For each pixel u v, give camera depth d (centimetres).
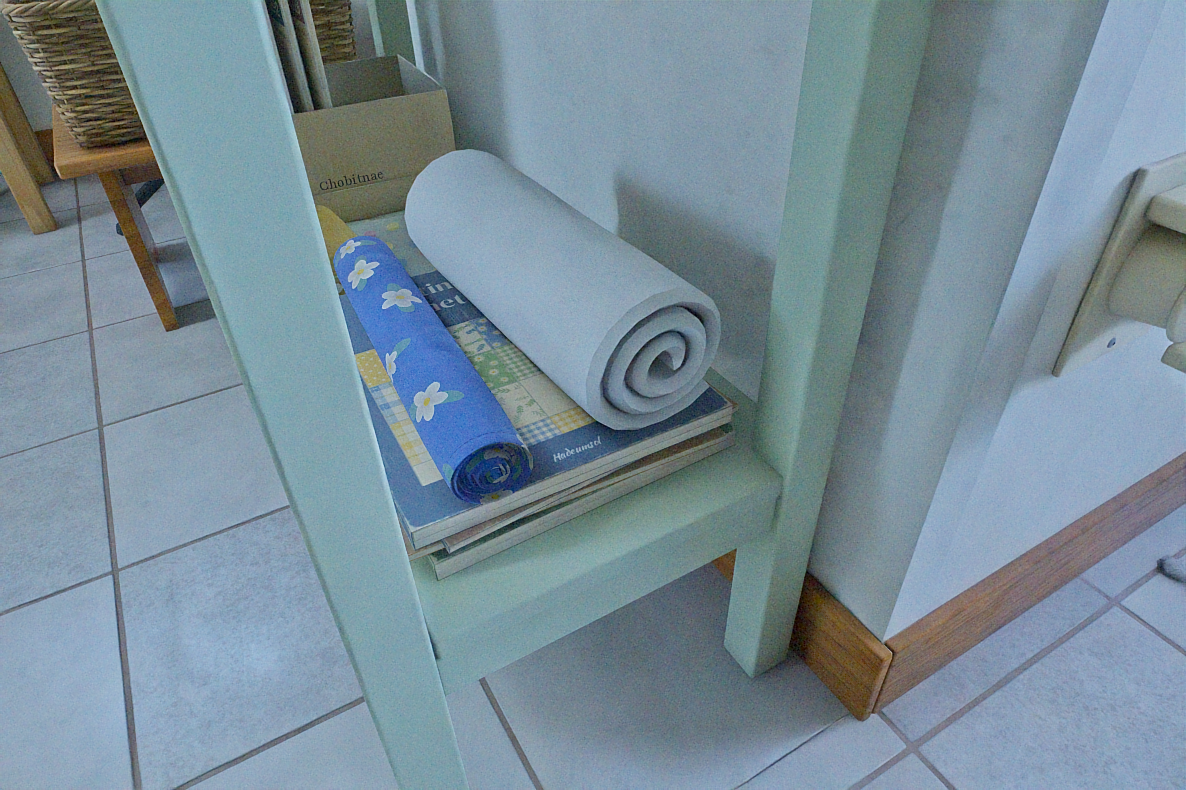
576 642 63.8
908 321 42.0
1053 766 54.6
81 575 70.8
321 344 26.0
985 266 36.7
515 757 56.1
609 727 57.8
